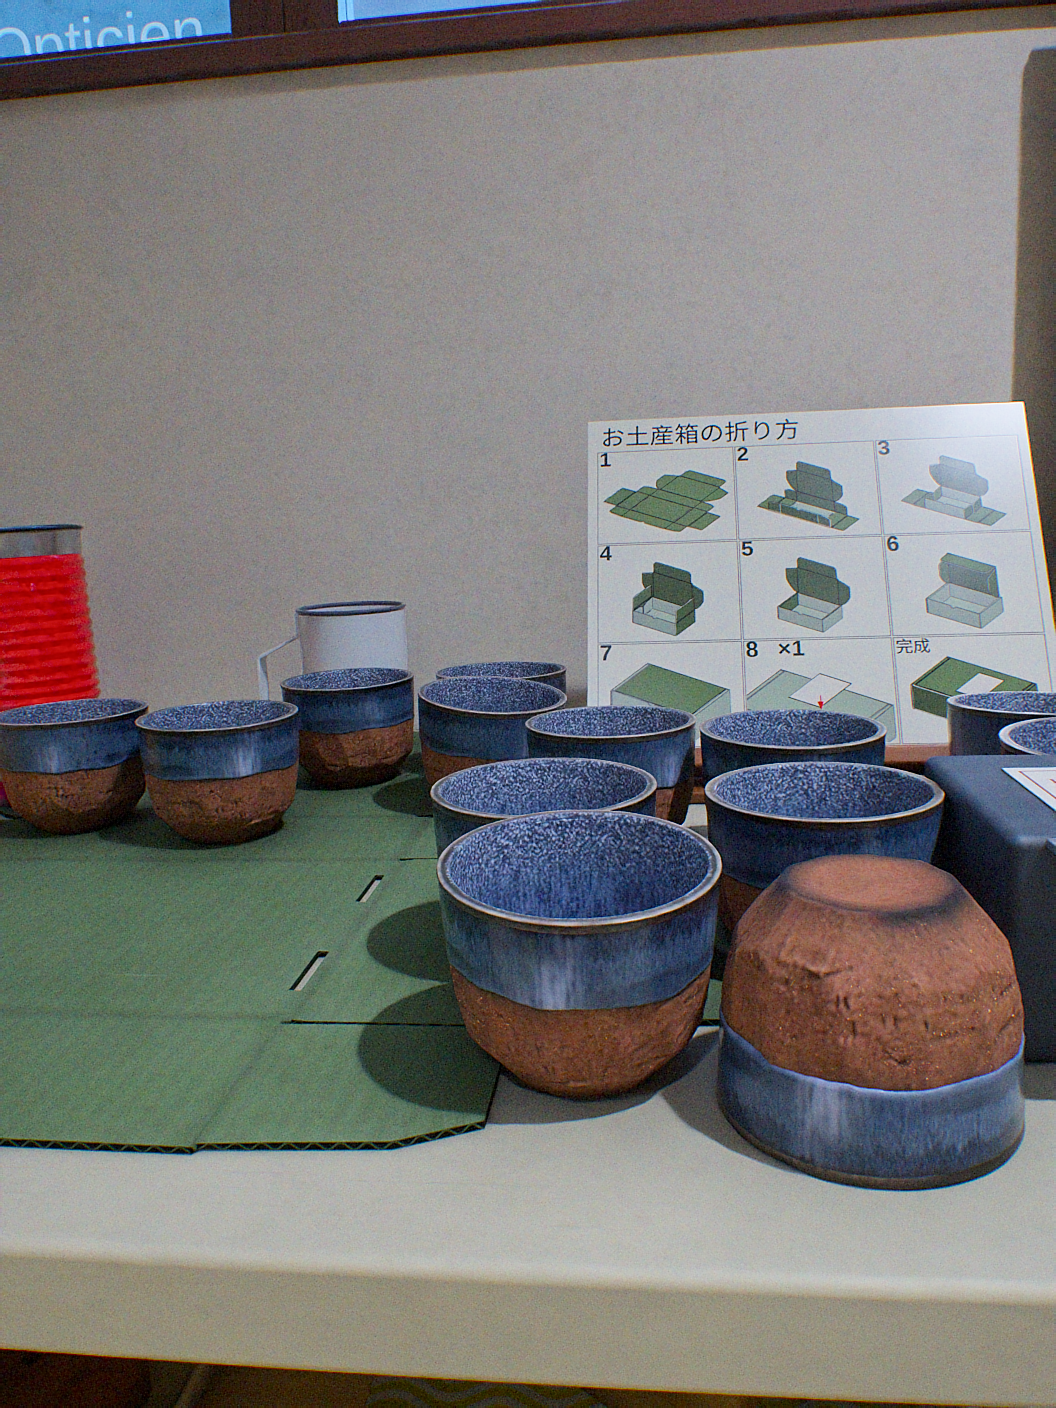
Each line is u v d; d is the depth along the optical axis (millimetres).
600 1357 254
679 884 352
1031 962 325
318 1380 644
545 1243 261
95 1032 373
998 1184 275
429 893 497
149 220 848
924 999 271
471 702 669
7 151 851
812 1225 263
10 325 877
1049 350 790
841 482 702
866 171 782
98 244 856
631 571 701
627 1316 251
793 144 784
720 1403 548
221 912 483
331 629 765
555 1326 254
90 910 492
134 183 844
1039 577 667
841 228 791
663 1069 340
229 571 895
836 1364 247
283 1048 357
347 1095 326
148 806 670
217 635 907
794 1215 267
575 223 812
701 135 790
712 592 690
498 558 867
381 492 868
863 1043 272
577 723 587
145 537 898
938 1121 272
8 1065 352
